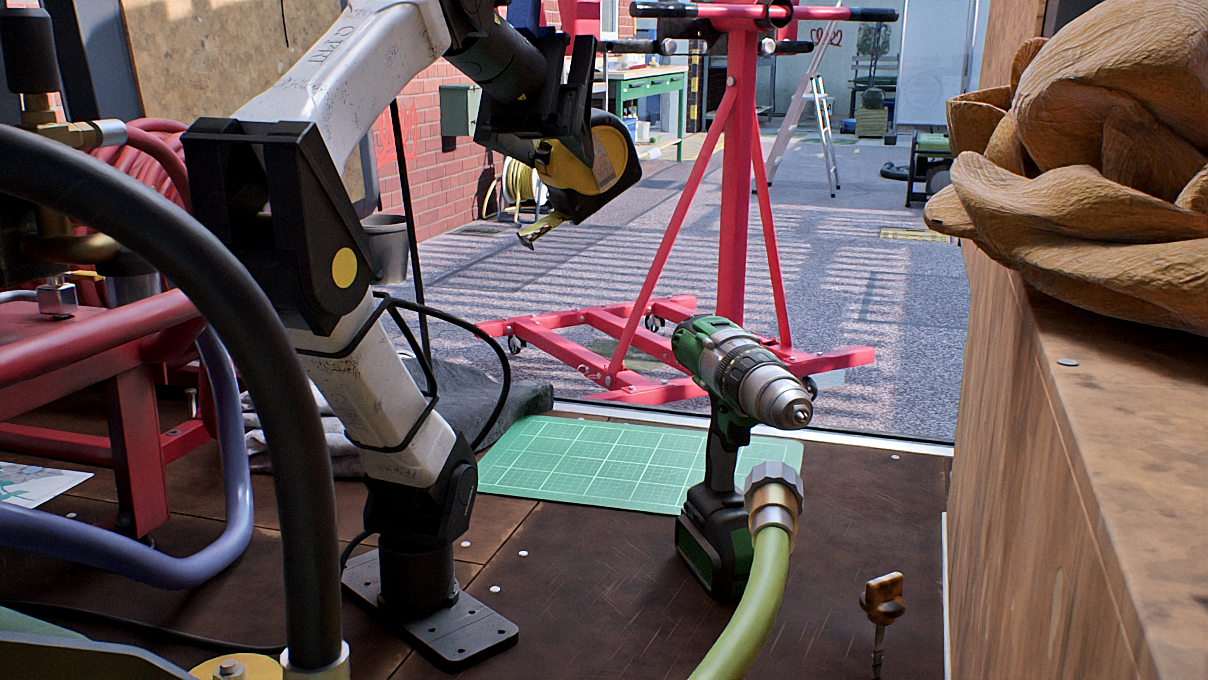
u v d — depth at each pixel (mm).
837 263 4941
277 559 973
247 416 1195
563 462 1191
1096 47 541
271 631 855
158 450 973
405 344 3612
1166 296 412
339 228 654
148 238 268
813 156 9413
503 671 802
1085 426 356
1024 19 1453
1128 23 534
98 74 1736
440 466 830
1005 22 1675
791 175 8103
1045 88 552
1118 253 446
